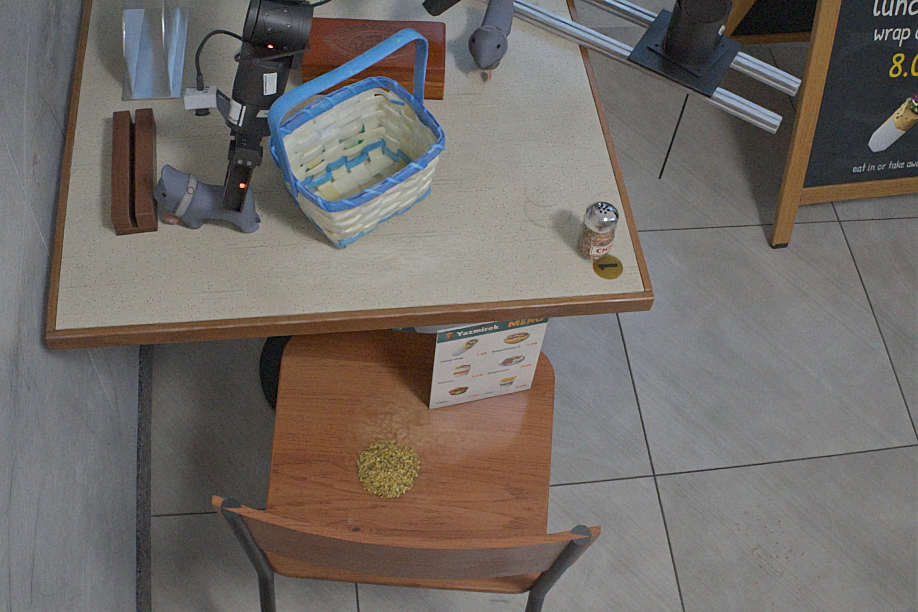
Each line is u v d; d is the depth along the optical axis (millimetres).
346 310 1276
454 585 1407
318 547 1134
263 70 1190
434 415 1542
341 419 1528
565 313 1319
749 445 2056
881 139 2191
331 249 1321
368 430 1522
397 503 1465
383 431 1523
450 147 1424
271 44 1184
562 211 1379
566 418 2062
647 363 2142
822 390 2135
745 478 2017
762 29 2463
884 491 2019
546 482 1498
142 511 1807
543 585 1330
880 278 2302
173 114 1424
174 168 1267
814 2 2360
